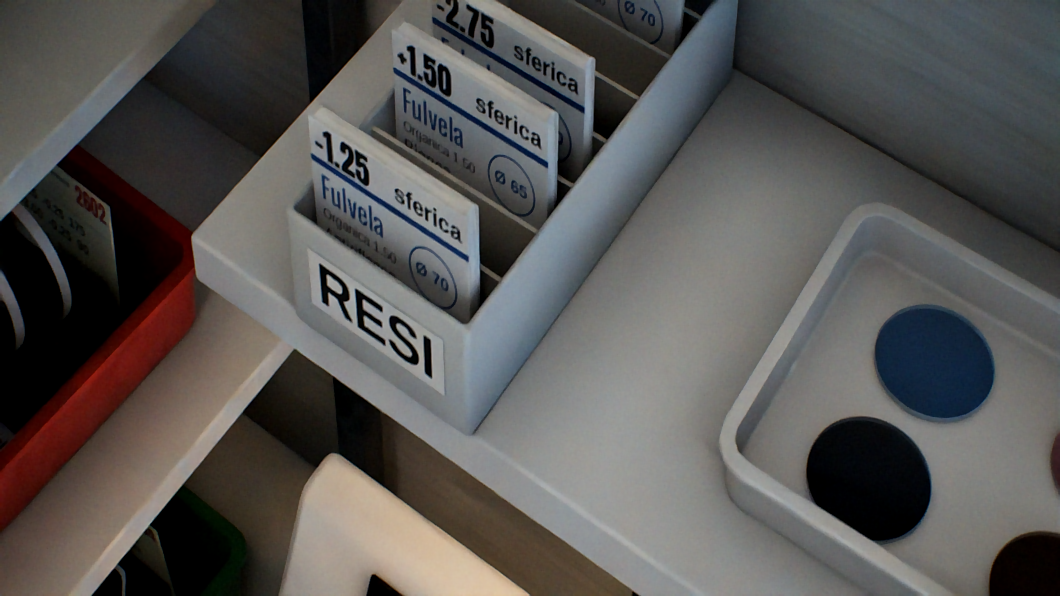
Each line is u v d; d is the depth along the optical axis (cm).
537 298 74.9
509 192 75.3
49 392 100.4
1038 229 80.4
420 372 73.5
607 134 80.5
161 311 100.5
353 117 84.3
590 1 82.5
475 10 75.8
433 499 123.5
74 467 98.7
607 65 82.3
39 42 84.0
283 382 128.2
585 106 74.8
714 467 73.2
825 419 74.2
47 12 85.2
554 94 75.4
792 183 82.2
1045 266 79.5
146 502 97.5
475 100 73.7
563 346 76.7
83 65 83.1
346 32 98.9
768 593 69.8
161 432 100.1
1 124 81.0
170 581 118.3
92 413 98.6
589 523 72.0
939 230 80.6
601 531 71.7
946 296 77.9
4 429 99.4
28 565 95.1
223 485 126.3
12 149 80.1
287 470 127.1
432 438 76.0
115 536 96.2
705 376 75.8
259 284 78.6
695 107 83.1
